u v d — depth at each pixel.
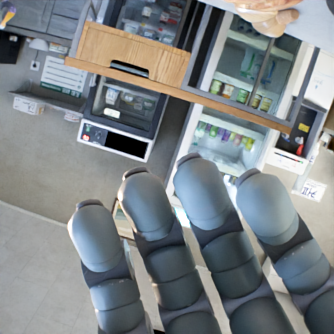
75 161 2.996
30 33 2.113
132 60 1.129
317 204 2.991
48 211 3.173
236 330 0.091
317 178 2.912
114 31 1.081
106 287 0.103
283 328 0.084
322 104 2.211
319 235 3.091
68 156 2.985
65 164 3.011
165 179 2.894
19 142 2.971
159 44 1.127
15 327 1.815
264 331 0.084
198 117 2.116
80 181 3.054
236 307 0.098
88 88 2.786
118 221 3.143
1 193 3.149
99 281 0.105
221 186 0.094
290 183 2.943
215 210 0.096
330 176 2.898
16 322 1.856
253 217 0.079
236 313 0.095
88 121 2.261
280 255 0.086
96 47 1.089
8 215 3.022
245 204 0.079
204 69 2.251
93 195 3.089
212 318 0.103
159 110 2.215
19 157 3.017
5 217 2.969
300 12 0.386
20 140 2.965
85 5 1.029
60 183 3.072
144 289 2.663
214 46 1.968
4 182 3.109
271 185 0.077
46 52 2.704
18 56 2.724
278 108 2.064
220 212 0.097
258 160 2.178
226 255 0.099
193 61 1.173
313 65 1.263
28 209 3.182
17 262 2.426
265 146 2.142
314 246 0.085
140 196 0.098
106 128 2.269
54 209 3.162
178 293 0.106
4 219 2.930
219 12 2.531
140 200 0.098
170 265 0.107
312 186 2.936
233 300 0.099
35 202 3.152
